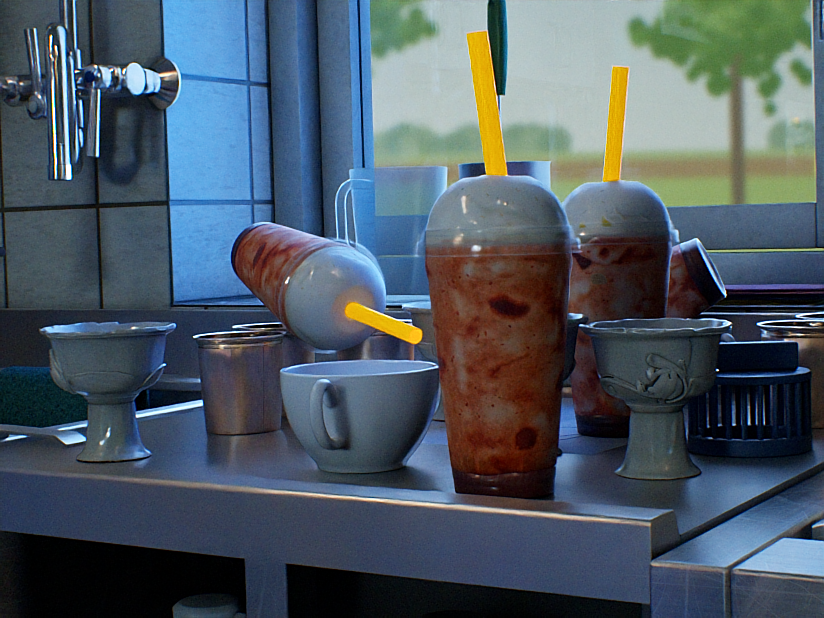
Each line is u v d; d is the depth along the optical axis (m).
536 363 0.902
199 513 0.920
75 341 1.091
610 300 1.137
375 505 0.853
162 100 1.773
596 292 1.140
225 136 1.884
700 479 0.967
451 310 0.906
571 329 1.060
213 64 1.863
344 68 1.945
